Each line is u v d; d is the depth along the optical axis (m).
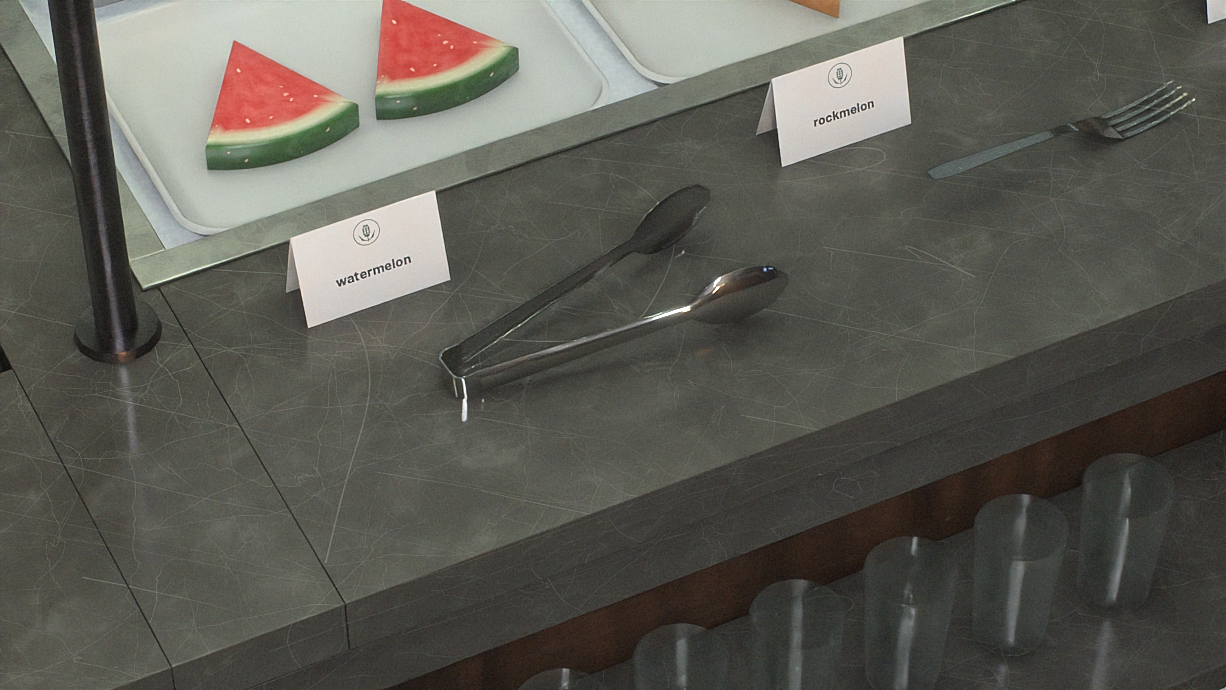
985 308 2.010
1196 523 2.455
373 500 1.904
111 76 2.198
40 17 2.254
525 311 1.993
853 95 2.097
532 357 1.957
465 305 2.012
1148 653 2.370
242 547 1.879
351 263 1.993
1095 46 2.178
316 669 1.909
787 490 2.000
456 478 1.916
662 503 1.920
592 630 2.328
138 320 1.995
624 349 1.987
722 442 1.935
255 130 2.135
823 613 2.397
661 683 2.353
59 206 2.073
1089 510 2.465
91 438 1.937
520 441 1.935
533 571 1.907
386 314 2.007
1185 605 2.401
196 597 1.854
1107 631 2.385
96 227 1.921
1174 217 2.066
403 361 1.980
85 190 1.901
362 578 1.864
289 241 2.049
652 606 2.342
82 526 1.890
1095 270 2.033
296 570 1.868
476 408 1.954
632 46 2.216
